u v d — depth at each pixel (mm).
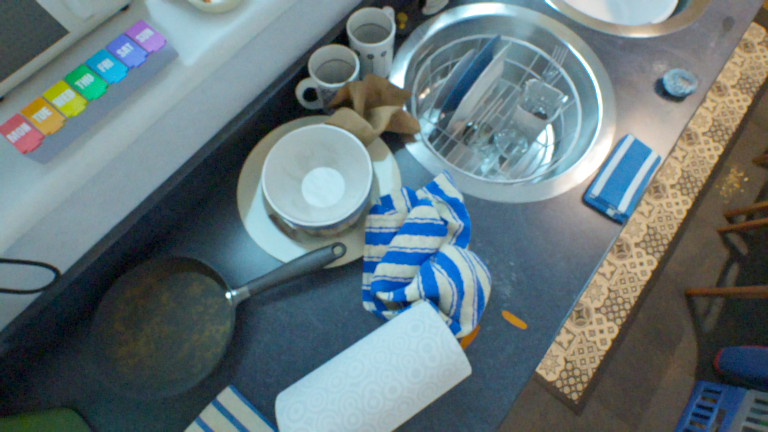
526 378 523
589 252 582
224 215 578
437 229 531
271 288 506
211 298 535
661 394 1371
